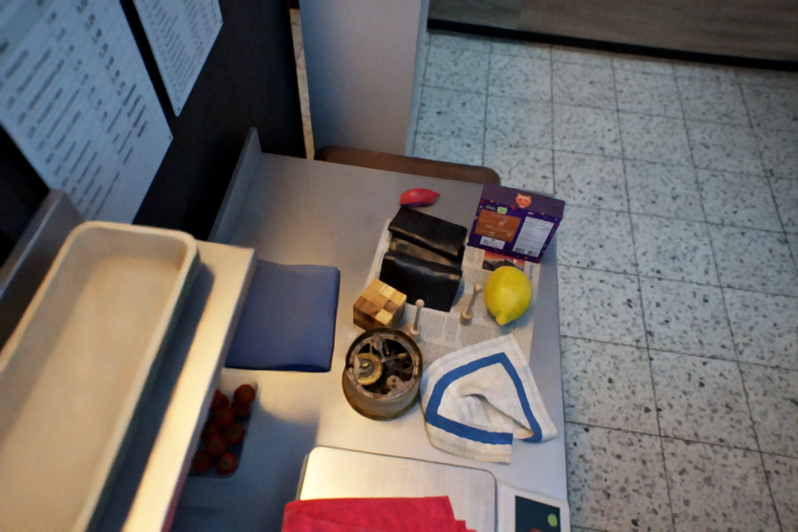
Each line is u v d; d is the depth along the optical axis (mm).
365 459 650
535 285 931
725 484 1678
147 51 667
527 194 866
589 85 2621
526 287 852
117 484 410
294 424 780
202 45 796
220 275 509
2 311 435
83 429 414
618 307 1980
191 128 817
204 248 524
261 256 925
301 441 769
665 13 2520
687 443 1736
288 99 1350
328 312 855
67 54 513
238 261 518
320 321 841
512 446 785
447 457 771
